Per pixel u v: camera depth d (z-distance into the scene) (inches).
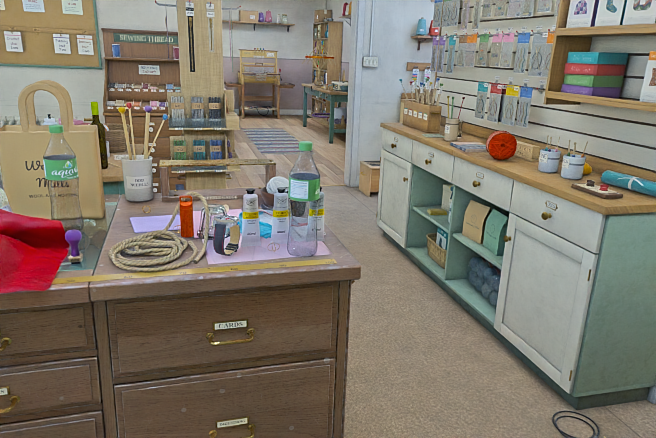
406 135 137.15
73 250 42.78
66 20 177.28
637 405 88.18
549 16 107.64
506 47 115.39
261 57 414.06
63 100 50.32
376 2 202.09
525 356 98.18
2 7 171.79
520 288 95.17
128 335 41.88
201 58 112.08
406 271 137.63
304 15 431.11
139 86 185.87
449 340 105.32
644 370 86.36
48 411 42.32
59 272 41.41
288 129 371.62
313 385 47.79
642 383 87.12
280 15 420.96
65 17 176.96
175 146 114.92
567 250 82.75
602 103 85.03
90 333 41.18
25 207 51.93
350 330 107.63
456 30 141.95
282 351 45.93
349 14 358.43
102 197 55.61
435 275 131.41
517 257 95.56
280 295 44.31
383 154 154.56
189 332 43.15
